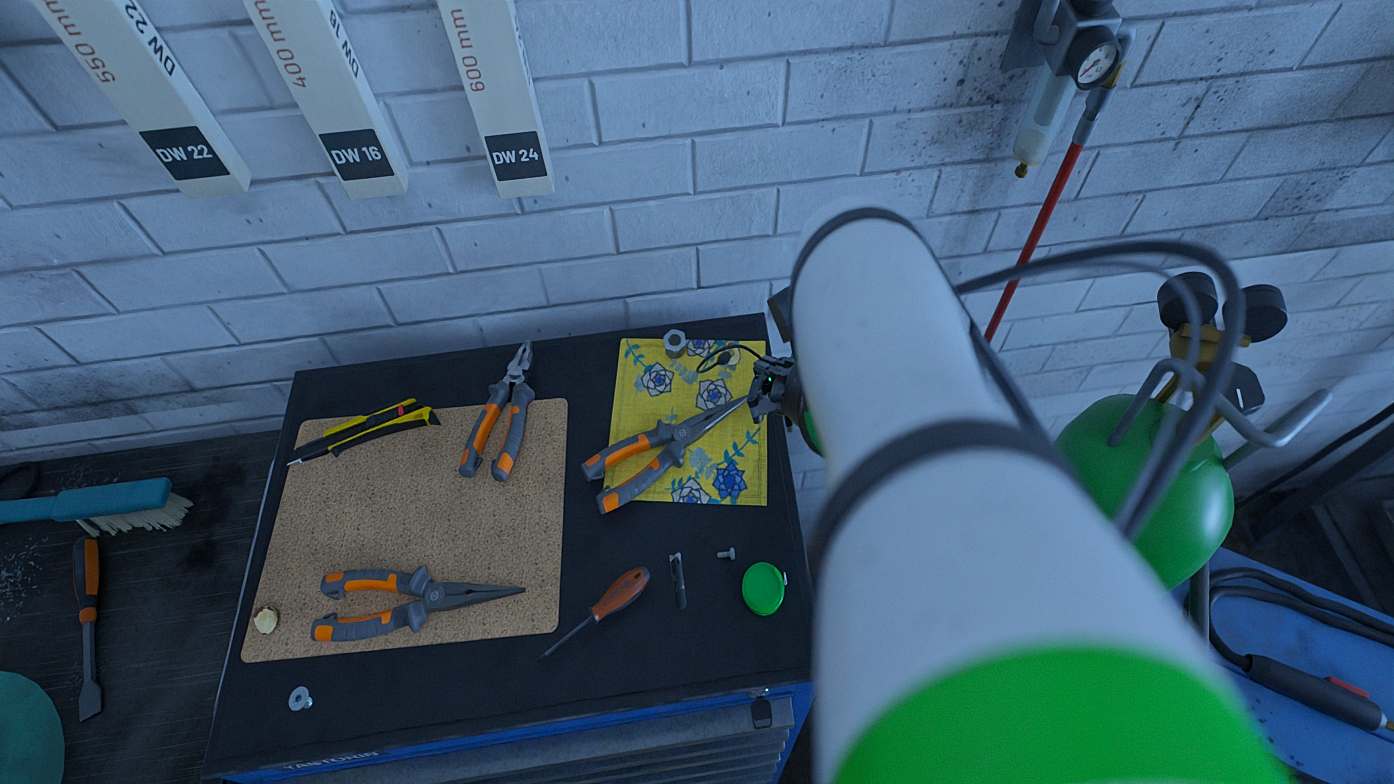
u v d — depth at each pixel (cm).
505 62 64.2
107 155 69.1
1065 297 108.8
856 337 33.3
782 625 72.9
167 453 99.9
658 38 67.7
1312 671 93.5
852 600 20.8
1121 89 79.9
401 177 73.2
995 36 72.5
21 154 67.8
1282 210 100.1
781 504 79.6
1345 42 79.2
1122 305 112.6
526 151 72.1
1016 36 72.4
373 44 64.4
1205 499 70.5
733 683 70.5
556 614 73.4
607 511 77.7
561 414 85.4
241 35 62.2
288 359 95.2
